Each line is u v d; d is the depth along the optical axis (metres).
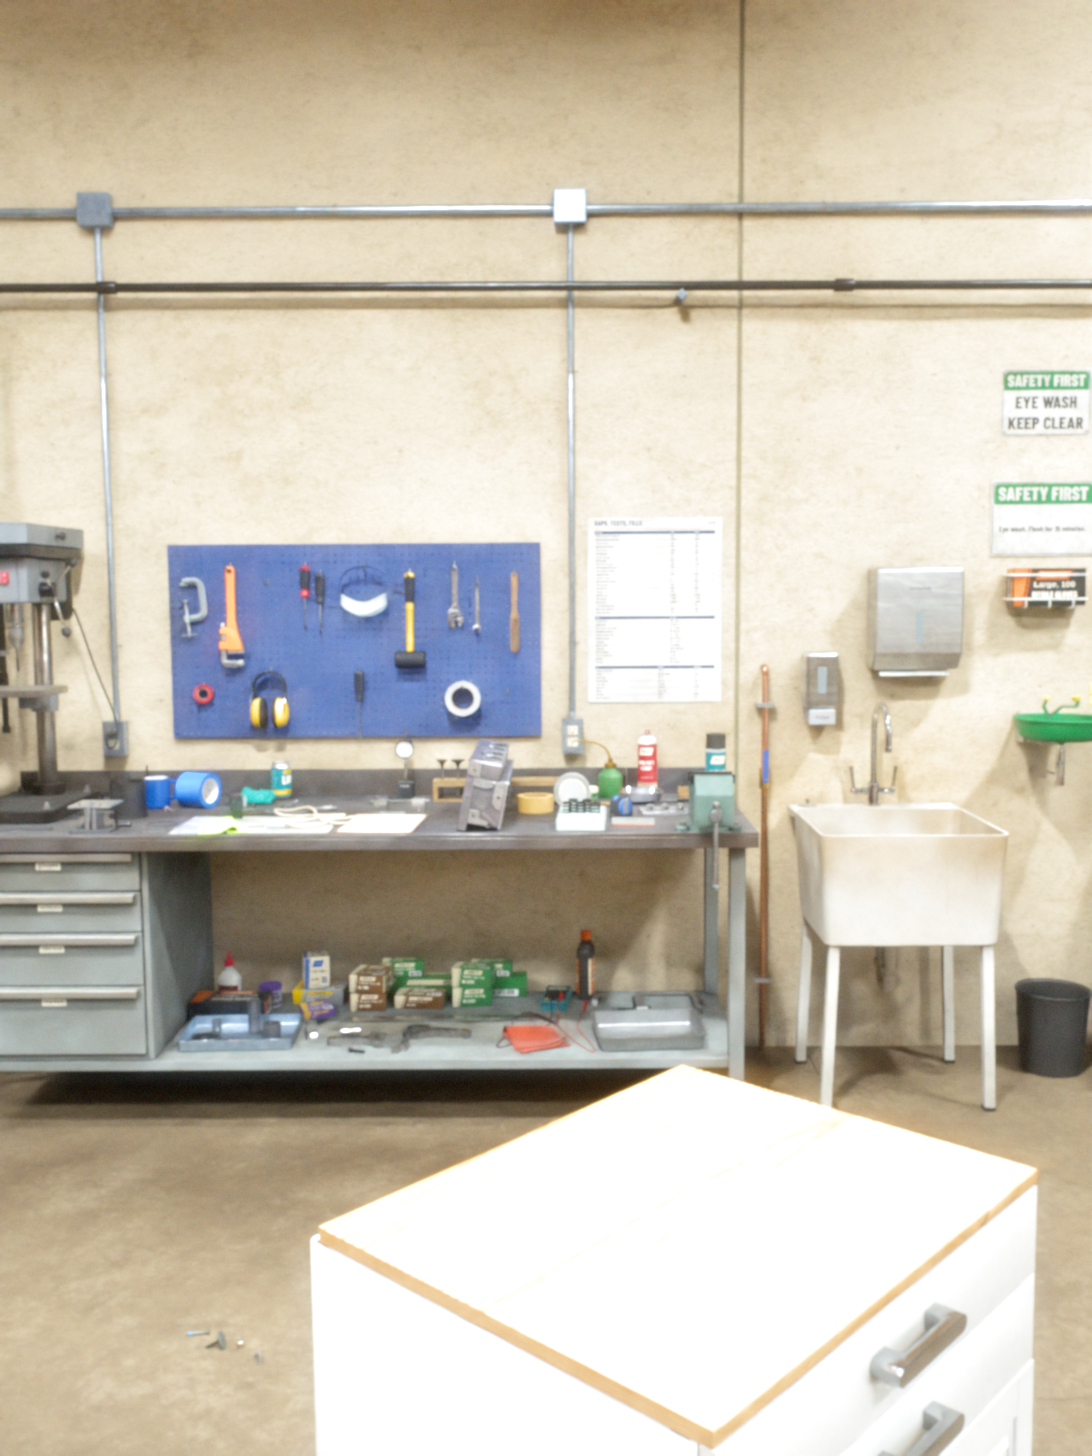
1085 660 4.426
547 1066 3.833
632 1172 1.799
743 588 4.405
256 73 4.245
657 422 4.352
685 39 4.231
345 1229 1.644
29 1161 3.669
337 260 4.303
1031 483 4.364
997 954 4.527
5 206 4.289
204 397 4.348
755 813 4.481
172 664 4.411
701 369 4.334
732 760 4.463
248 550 4.373
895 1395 1.518
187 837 3.713
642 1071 4.329
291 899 4.515
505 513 4.383
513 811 4.091
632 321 4.319
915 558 4.394
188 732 4.434
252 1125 3.908
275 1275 3.045
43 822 3.914
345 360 4.334
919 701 4.441
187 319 4.323
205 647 4.406
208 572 4.381
